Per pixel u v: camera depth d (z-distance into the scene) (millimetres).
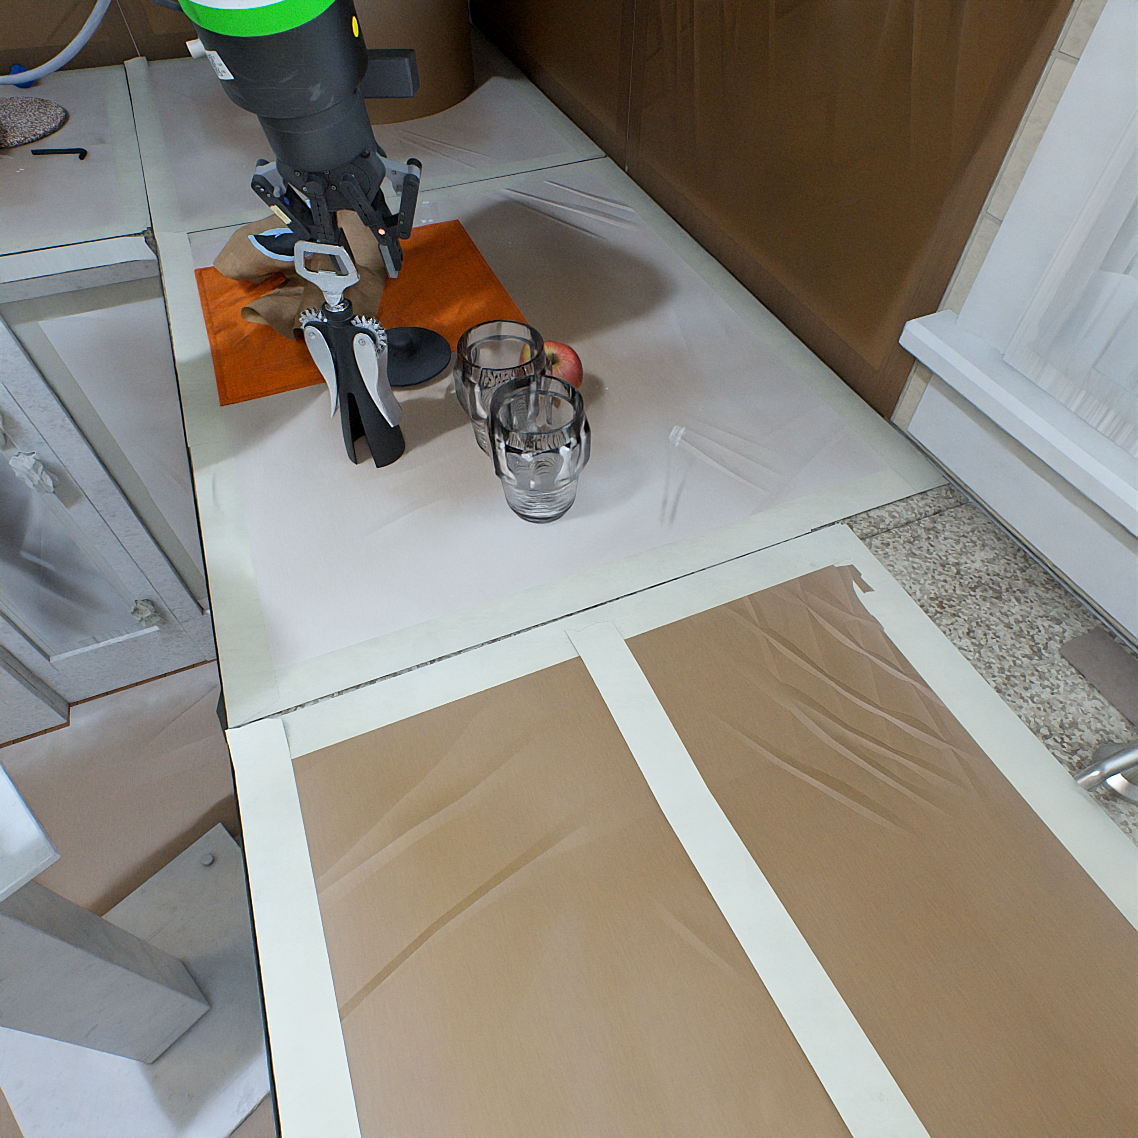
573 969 441
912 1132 397
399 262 657
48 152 1101
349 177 573
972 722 524
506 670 549
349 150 540
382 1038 406
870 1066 414
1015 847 477
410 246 940
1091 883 459
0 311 1004
